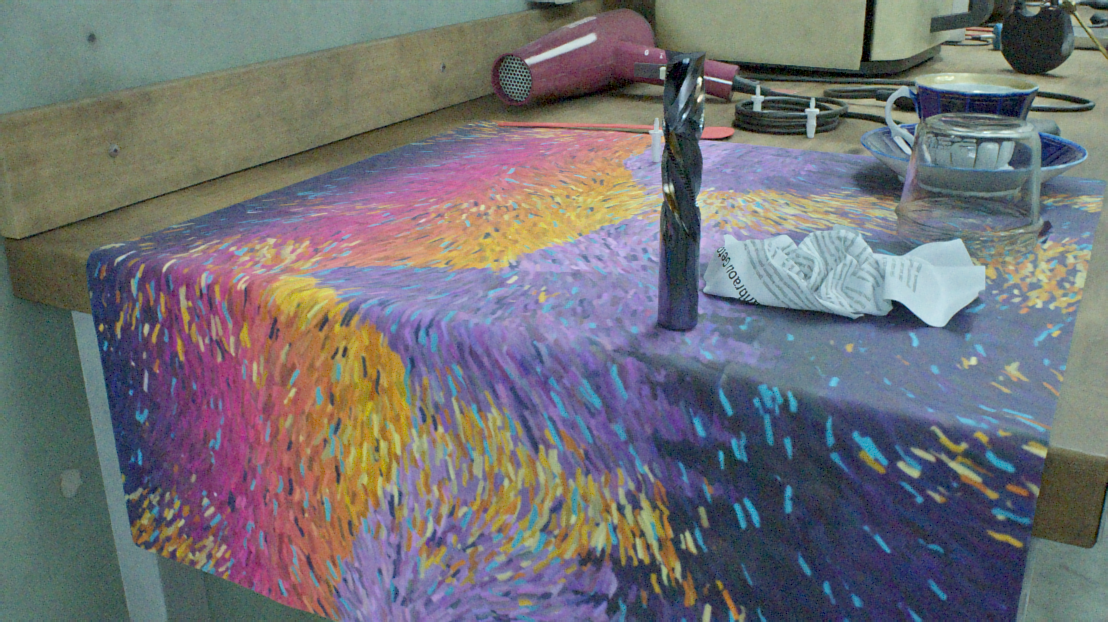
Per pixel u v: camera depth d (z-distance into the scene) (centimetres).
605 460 48.7
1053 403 42.6
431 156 84.7
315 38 88.8
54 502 73.1
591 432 48.5
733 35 121.5
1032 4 190.2
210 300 58.1
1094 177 76.4
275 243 64.0
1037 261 59.0
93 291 62.7
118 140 70.9
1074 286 55.2
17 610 71.7
